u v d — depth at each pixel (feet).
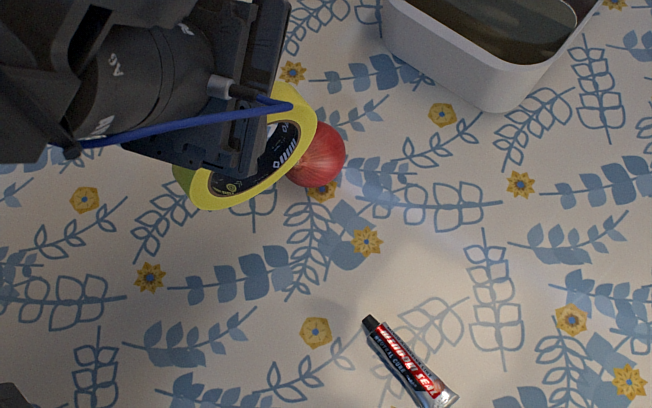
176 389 2.047
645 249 2.216
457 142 2.369
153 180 2.316
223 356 2.085
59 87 0.697
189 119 0.948
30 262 2.203
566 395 2.039
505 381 2.055
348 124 2.398
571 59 2.501
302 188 2.303
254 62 1.163
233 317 2.132
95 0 0.713
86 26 0.767
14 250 2.219
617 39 2.535
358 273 2.187
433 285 2.171
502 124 2.397
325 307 2.144
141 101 0.905
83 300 2.154
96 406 2.029
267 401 2.034
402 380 2.025
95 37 0.766
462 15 2.403
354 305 2.146
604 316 2.131
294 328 2.118
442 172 2.325
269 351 2.091
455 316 2.132
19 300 2.155
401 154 2.352
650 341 2.101
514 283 2.173
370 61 2.500
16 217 2.264
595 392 2.042
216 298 2.156
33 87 0.669
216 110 1.119
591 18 2.572
